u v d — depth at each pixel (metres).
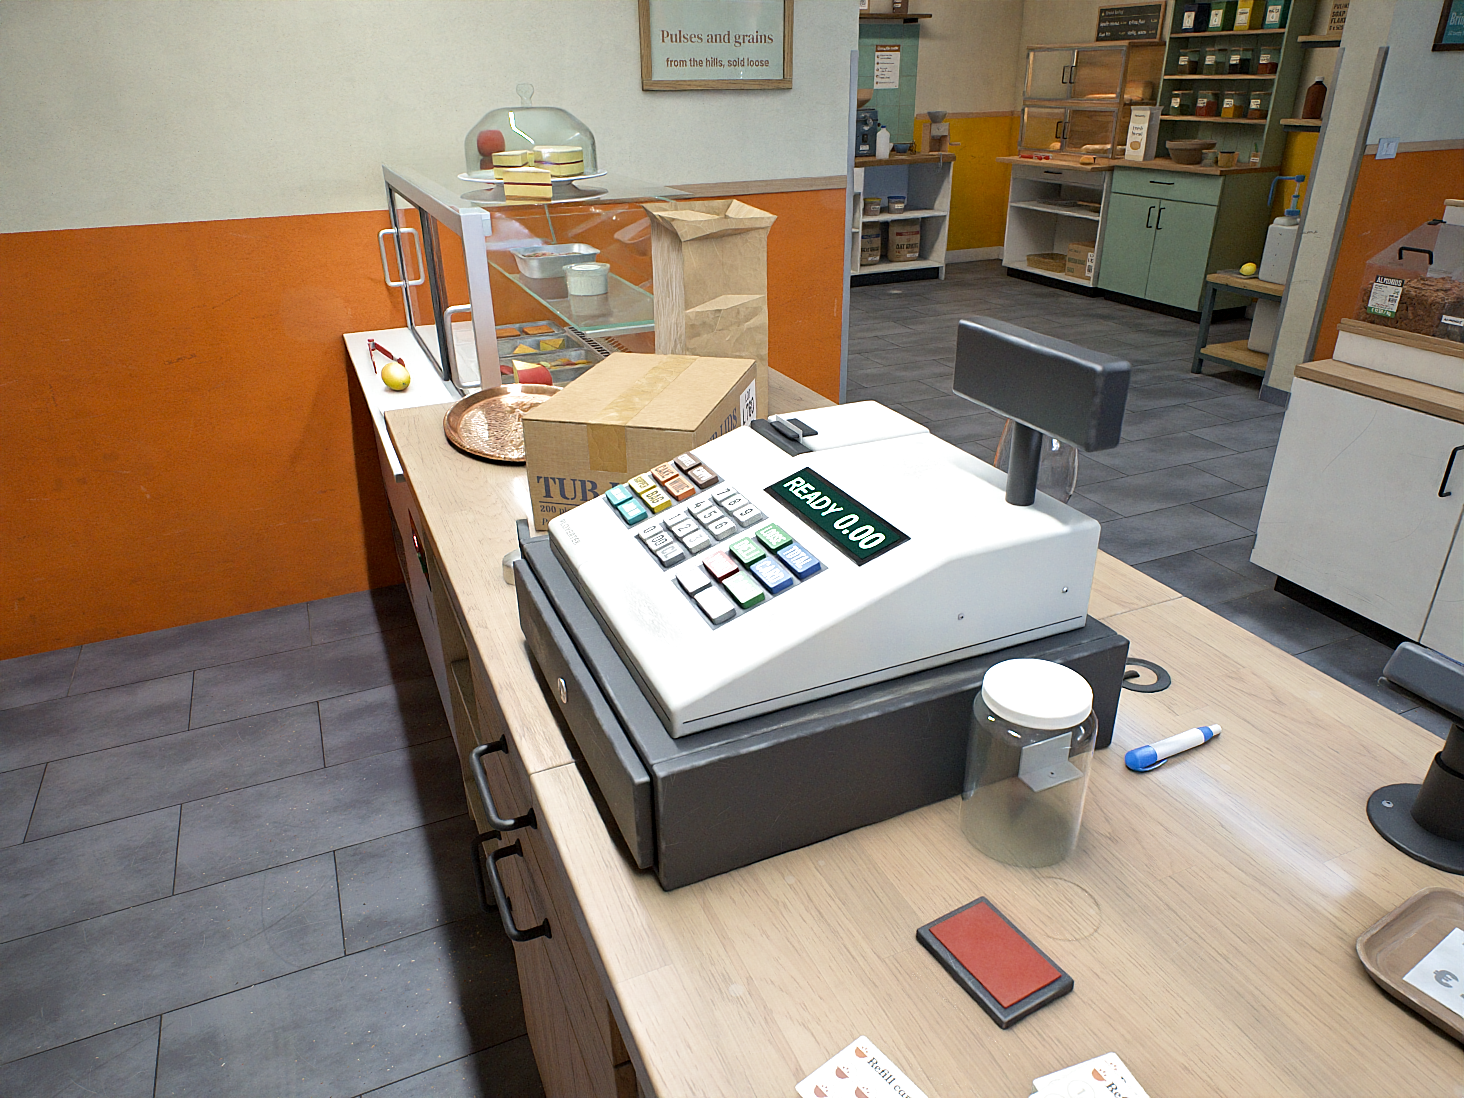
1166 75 6.296
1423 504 2.470
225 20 2.385
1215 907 0.682
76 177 2.389
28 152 2.333
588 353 2.616
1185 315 6.213
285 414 2.795
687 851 0.692
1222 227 5.863
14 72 2.266
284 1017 1.691
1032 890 0.699
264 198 2.565
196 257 2.556
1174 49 6.243
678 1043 0.593
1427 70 4.050
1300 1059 0.577
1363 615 2.674
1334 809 0.770
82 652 2.782
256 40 2.425
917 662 0.753
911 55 7.317
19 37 2.245
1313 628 2.807
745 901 0.693
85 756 2.353
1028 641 0.796
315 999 1.723
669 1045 0.591
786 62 2.952
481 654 0.997
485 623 1.050
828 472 0.875
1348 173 4.134
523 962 1.368
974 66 7.564
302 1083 1.579
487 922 1.874
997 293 7.043
